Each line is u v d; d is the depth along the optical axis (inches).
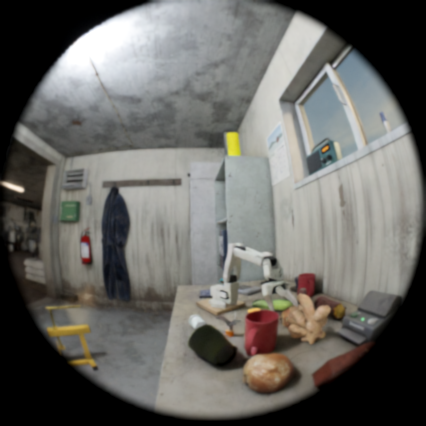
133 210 95.87
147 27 28.05
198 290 37.51
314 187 32.00
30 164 88.20
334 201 26.32
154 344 54.06
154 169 100.29
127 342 52.01
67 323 51.97
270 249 49.18
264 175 51.96
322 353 10.95
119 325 64.85
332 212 26.87
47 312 53.48
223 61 43.65
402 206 12.80
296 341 14.45
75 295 80.72
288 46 31.06
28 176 108.55
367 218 18.95
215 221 71.78
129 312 81.69
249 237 48.98
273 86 44.12
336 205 25.83
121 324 66.25
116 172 97.48
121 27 25.62
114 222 91.38
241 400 7.34
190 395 8.04
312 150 35.22
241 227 49.11
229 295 25.41
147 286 90.97
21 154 70.48
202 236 73.34
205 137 93.12
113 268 88.21
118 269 87.25
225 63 44.50
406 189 12.07
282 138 43.37
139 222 95.40
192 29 31.06
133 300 88.66
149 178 99.28
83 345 33.24
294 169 39.88
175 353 14.05
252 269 47.87
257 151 62.09
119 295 85.80
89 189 94.08
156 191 98.76
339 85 24.52
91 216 92.22
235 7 23.79
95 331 53.90
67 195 91.59
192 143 99.23
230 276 26.02
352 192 21.99
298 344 13.77
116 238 89.17
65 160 94.57
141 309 88.27
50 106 45.45
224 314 24.45
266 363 9.36
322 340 13.15
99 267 88.80
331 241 26.84
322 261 28.87
